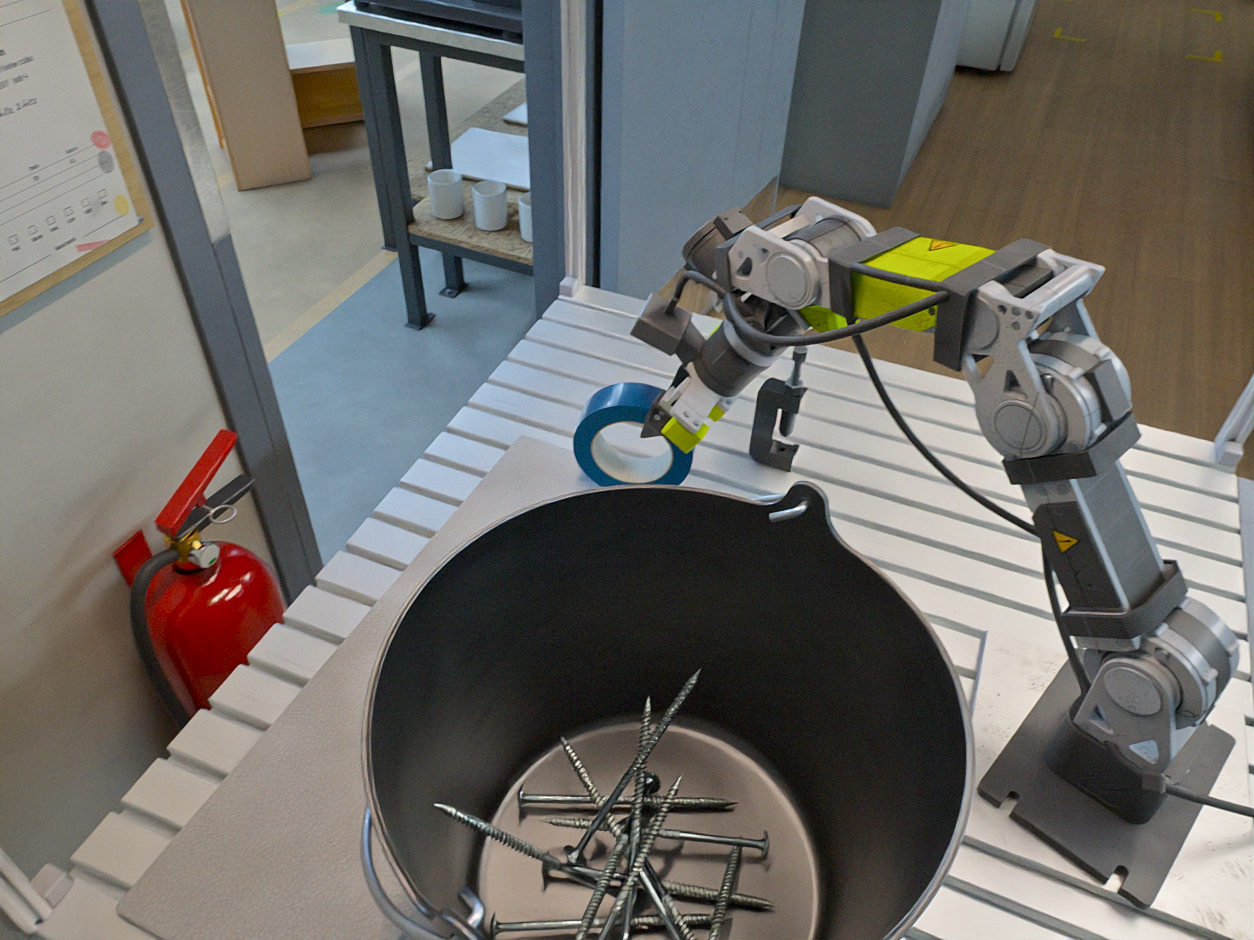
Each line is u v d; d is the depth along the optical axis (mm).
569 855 676
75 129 860
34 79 814
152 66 915
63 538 996
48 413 935
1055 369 607
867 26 2815
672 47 1907
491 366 2463
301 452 2207
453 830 645
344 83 3506
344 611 860
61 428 954
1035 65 4071
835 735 674
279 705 789
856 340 704
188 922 660
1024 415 618
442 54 2036
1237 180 3328
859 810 645
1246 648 858
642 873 662
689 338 838
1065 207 3164
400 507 956
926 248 683
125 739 1173
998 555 931
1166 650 634
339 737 764
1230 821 728
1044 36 4326
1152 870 689
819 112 3024
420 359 2477
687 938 629
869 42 2839
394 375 2425
